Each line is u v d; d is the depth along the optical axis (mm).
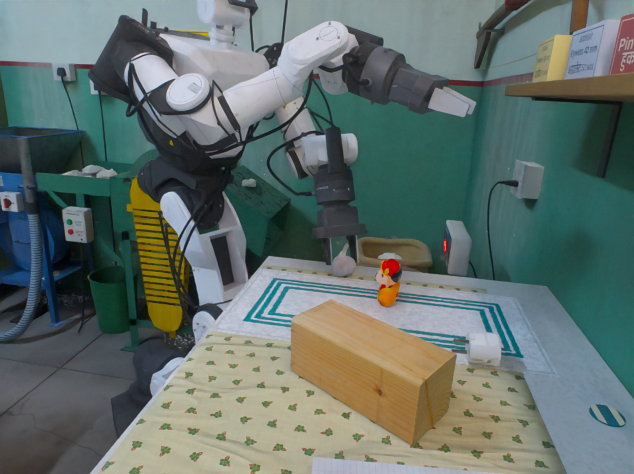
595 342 759
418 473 484
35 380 1921
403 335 587
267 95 769
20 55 2386
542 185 1105
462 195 2199
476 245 1832
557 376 666
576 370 688
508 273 1327
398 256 2161
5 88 2458
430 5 1981
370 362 536
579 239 862
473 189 2021
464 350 696
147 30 936
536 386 644
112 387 1903
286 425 545
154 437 515
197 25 2181
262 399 588
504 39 1688
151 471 470
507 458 510
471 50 2005
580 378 668
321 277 981
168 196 1196
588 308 797
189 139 850
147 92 776
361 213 2315
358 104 2158
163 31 1089
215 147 832
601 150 807
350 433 537
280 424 546
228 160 1175
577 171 903
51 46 2342
